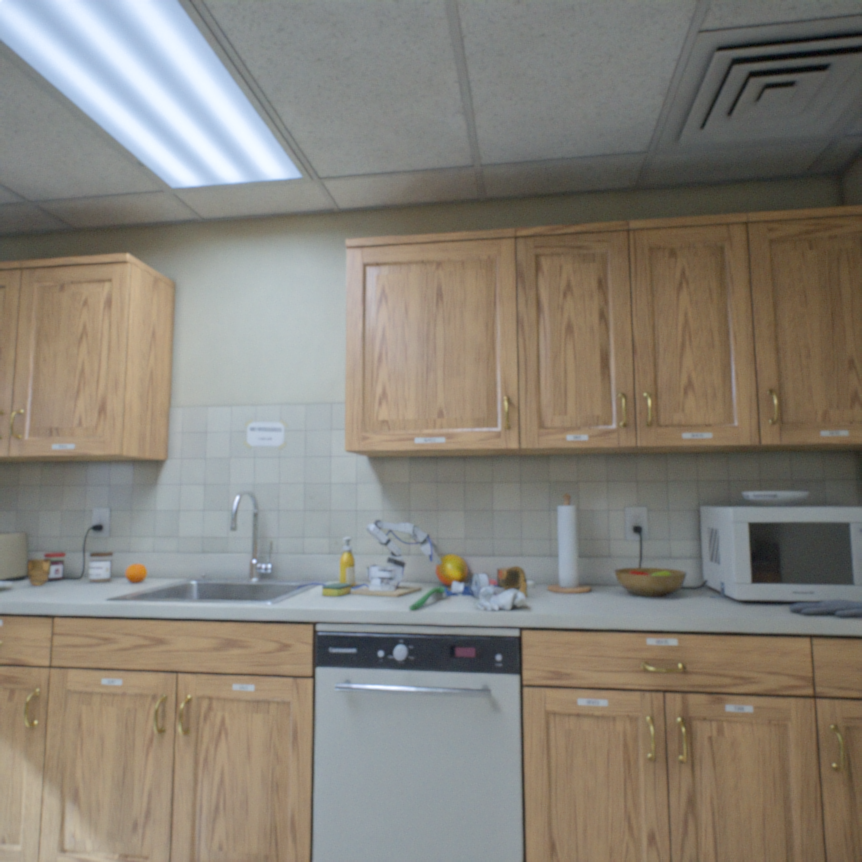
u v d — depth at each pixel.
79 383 2.425
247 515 2.605
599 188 2.509
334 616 1.879
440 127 2.092
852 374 2.019
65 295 2.474
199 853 1.880
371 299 2.289
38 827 1.957
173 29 1.639
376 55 1.750
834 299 2.051
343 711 1.857
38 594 2.184
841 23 1.629
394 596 2.088
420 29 1.654
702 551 2.298
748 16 1.613
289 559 2.546
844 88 1.883
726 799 1.683
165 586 2.354
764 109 1.976
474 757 1.789
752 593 1.920
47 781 1.968
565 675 1.775
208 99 1.927
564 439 2.130
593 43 1.707
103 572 2.478
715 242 2.126
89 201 2.602
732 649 1.719
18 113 2.007
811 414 2.027
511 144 2.194
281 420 2.625
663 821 1.699
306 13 1.598
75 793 1.952
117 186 2.478
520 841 1.748
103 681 1.974
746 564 1.931
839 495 2.282
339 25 1.639
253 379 2.674
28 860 1.950
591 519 2.401
